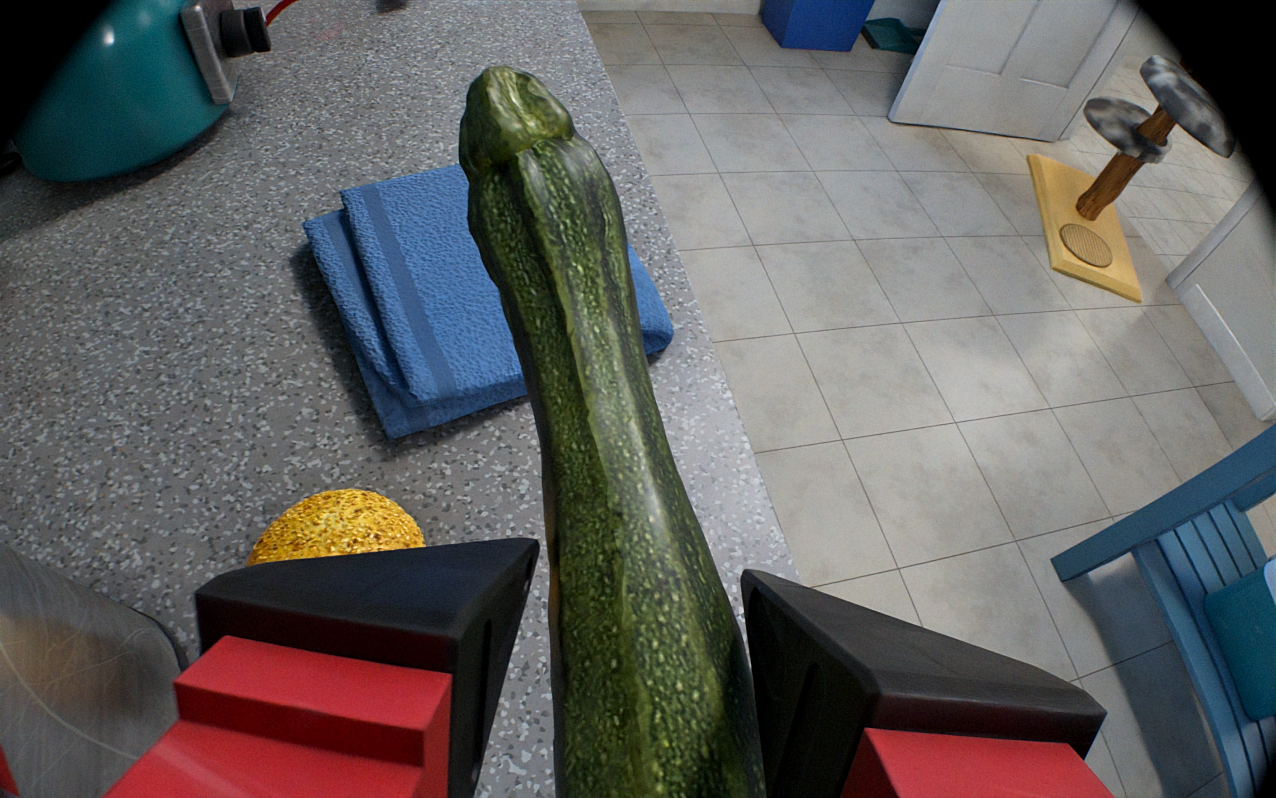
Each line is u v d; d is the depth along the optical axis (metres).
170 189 0.361
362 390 0.305
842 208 1.855
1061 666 1.239
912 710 0.056
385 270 0.312
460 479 0.289
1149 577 1.117
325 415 0.297
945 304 1.708
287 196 0.365
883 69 2.344
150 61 0.314
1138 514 1.118
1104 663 1.251
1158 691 1.232
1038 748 0.056
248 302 0.324
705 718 0.091
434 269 0.318
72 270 0.324
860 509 1.363
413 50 0.456
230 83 0.368
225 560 0.258
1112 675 1.240
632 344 0.120
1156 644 1.285
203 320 0.315
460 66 0.450
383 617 0.056
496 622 0.076
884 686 0.057
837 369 1.545
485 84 0.115
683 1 2.338
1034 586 1.321
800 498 1.360
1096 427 1.565
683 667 0.094
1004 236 1.904
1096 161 2.259
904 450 1.452
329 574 0.066
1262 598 0.956
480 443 0.299
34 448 0.271
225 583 0.057
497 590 0.074
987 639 1.251
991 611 1.282
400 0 0.496
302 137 0.394
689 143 1.923
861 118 2.128
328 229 0.330
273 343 0.313
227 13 0.348
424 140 0.402
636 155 0.416
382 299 0.302
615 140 0.422
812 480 1.385
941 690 0.057
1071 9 1.746
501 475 0.292
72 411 0.282
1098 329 1.754
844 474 1.401
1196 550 1.155
